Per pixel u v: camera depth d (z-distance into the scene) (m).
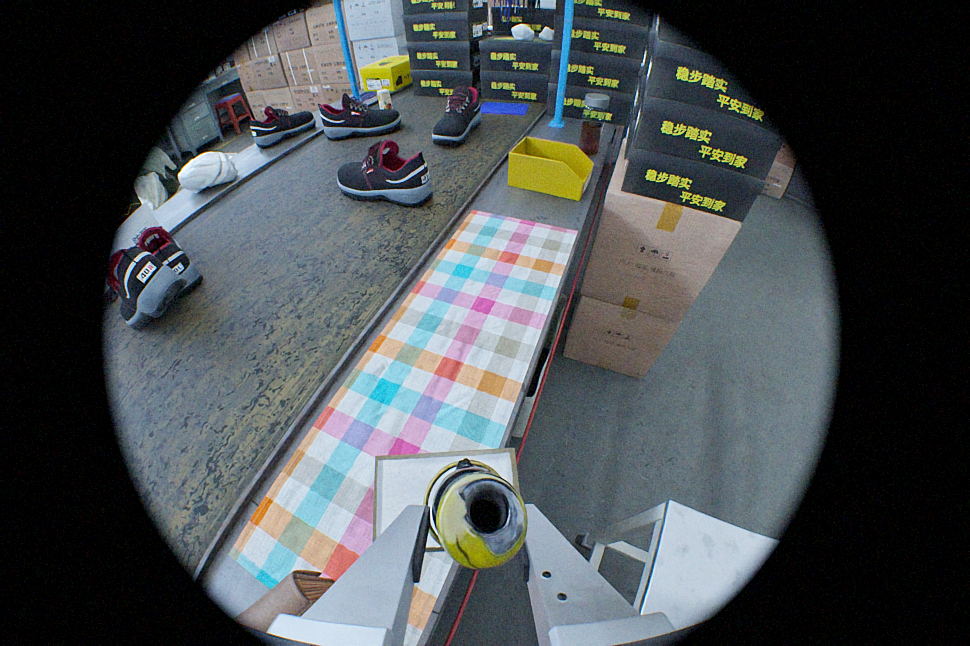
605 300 1.082
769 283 1.650
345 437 0.447
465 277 0.642
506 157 0.968
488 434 0.443
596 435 1.187
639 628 0.059
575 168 0.864
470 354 0.527
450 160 0.982
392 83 1.551
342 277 0.660
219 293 0.652
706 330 1.465
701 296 1.602
